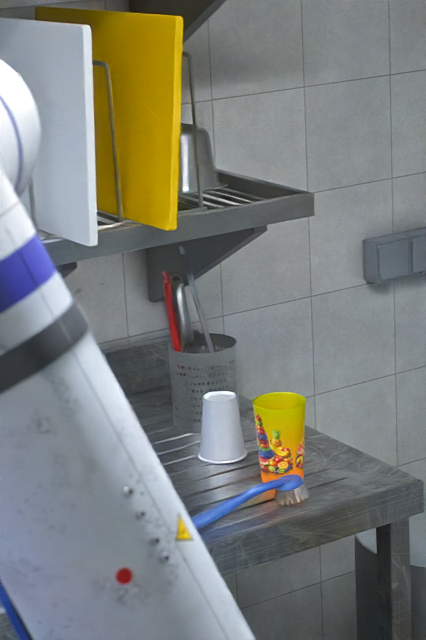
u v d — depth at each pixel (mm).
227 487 2346
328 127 2890
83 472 868
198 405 2655
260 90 2792
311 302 2957
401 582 2367
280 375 2956
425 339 3132
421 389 3155
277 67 2801
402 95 2966
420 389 3154
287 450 2316
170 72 2152
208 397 2458
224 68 2742
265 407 2365
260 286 2886
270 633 3082
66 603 882
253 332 2900
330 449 2458
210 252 2541
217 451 2433
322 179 2909
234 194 2512
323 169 2905
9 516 871
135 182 2263
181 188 2518
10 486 864
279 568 3058
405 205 3029
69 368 870
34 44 2188
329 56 2856
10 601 991
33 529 870
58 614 886
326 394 3026
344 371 3037
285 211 2387
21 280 858
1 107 925
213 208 2401
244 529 2179
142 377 2769
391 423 3132
